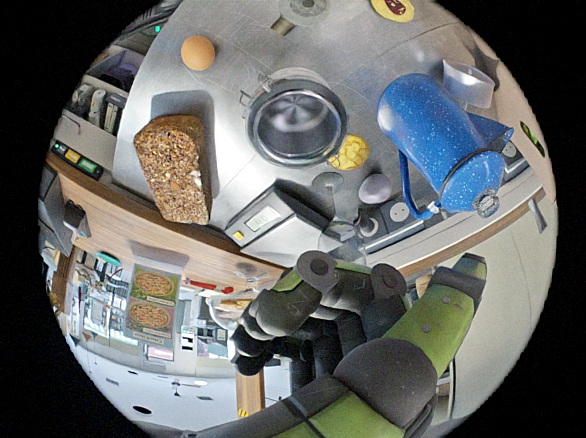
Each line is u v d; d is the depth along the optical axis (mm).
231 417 1972
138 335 456
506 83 116
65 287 731
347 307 60
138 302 520
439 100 177
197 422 1476
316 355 76
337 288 57
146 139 225
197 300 4422
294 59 210
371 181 376
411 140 219
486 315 708
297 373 77
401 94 219
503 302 643
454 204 184
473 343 691
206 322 3699
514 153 232
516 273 629
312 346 84
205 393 3054
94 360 1797
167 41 147
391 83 232
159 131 224
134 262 632
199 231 518
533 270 511
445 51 161
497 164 129
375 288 58
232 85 235
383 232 457
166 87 211
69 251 379
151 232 452
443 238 381
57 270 708
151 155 251
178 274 660
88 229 398
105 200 327
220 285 843
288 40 185
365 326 57
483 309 742
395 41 173
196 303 4413
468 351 690
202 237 517
